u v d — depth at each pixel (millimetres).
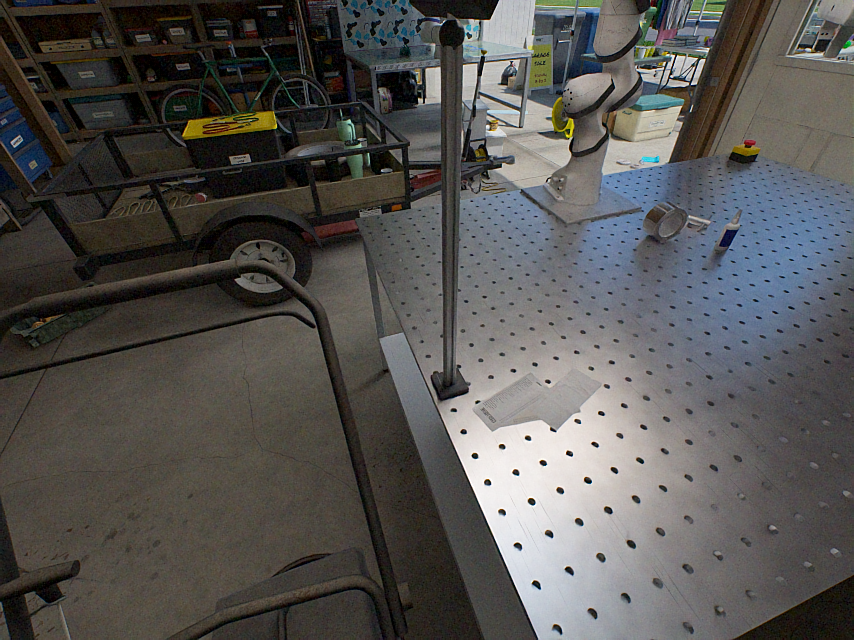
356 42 4819
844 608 1107
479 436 691
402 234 1272
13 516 1383
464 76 7775
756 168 1597
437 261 1136
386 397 1732
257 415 1681
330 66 5398
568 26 6317
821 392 739
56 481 1479
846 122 1718
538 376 792
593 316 928
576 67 6986
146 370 1906
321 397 1744
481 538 1069
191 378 1856
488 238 1229
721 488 607
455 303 636
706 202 1373
